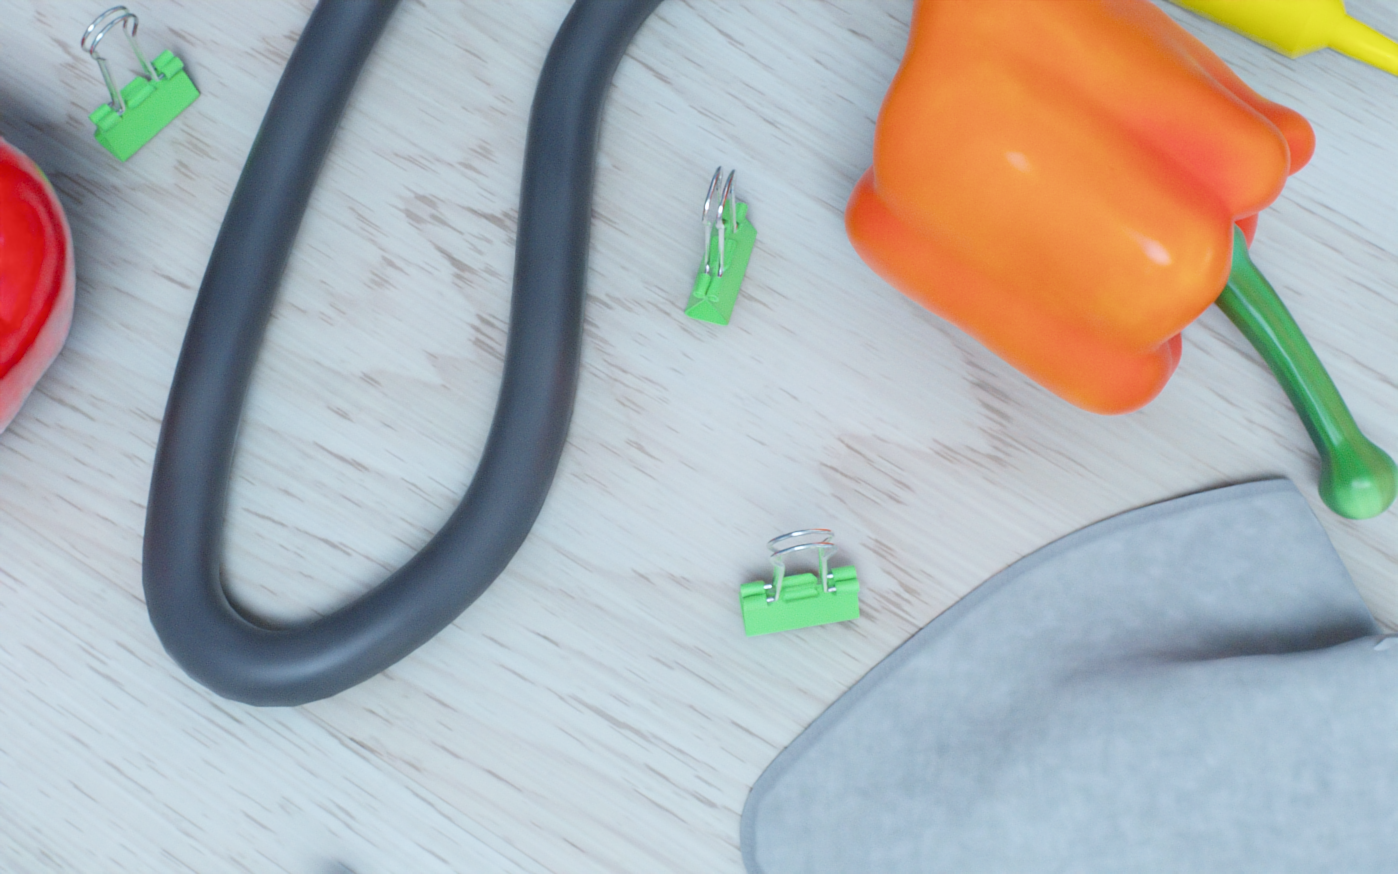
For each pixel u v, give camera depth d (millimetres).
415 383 556
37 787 520
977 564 536
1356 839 491
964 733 517
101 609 536
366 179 577
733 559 537
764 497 543
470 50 591
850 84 585
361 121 584
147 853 514
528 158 563
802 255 567
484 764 520
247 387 549
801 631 531
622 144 580
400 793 518
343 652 514
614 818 515
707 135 580
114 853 514
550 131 563
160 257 570
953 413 550
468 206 574
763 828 512
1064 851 502
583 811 515
